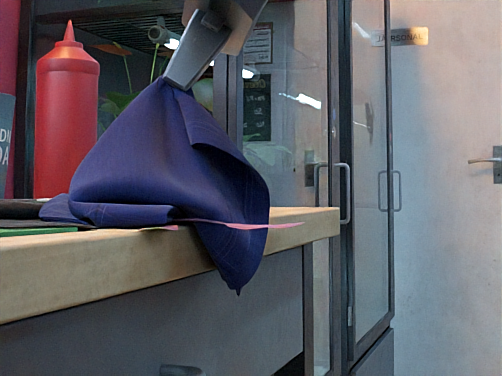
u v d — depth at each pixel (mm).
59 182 835
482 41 2808
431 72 2857
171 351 497
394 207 2851
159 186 450
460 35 2836
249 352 645
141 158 466
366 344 2057
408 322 2792
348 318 1892
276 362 718
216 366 572
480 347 2702
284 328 747
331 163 1724
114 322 426
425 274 2791
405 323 2795
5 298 293
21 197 1226
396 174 2861
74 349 384
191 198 455
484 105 2783
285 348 748
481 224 2745
